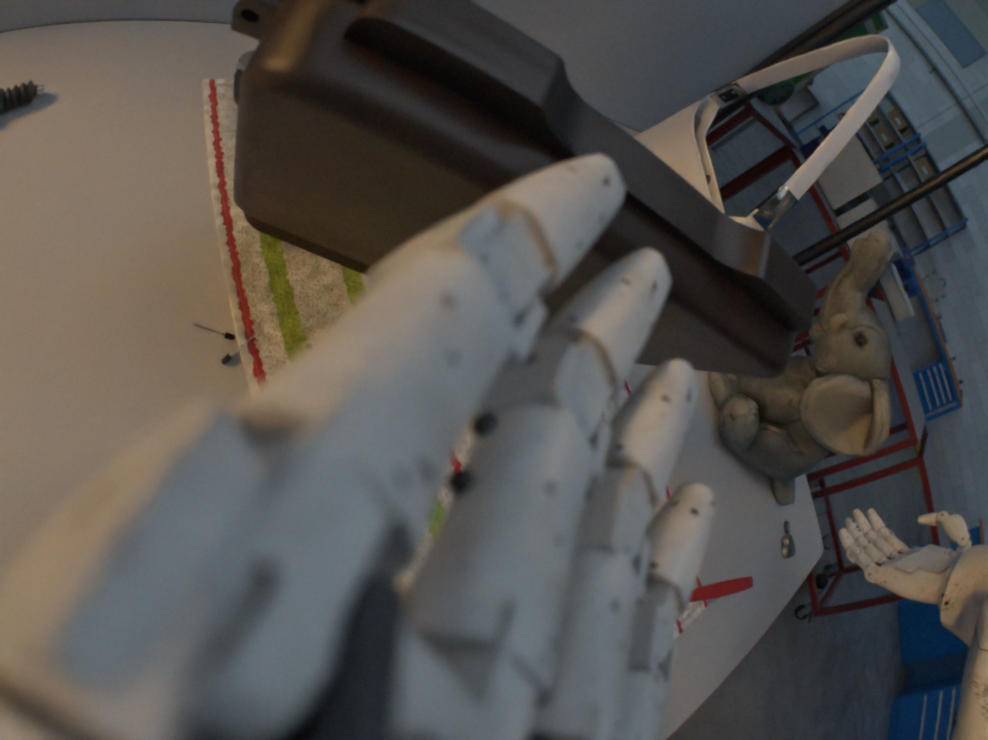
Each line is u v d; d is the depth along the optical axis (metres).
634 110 0.694
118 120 0.269
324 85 0.099
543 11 0.470
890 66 0.296
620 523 0.063
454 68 0.102
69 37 0.250
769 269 0.154
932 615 2.688
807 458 0.506
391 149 0.117
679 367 0.090
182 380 0.255
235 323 0.282
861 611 2.410
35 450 0.188
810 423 0.471
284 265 0.314
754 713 1.489
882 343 0.425
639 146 0.135
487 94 0.110
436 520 0.314
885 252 0.396
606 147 0.129
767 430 0.515
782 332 0.185
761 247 0.154
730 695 1.443
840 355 0.444
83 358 0.221
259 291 0.298
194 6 0.318
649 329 0.080
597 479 0.060
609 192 0.073
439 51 0.097
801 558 0.591
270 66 0.096
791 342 0.190
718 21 0.519
